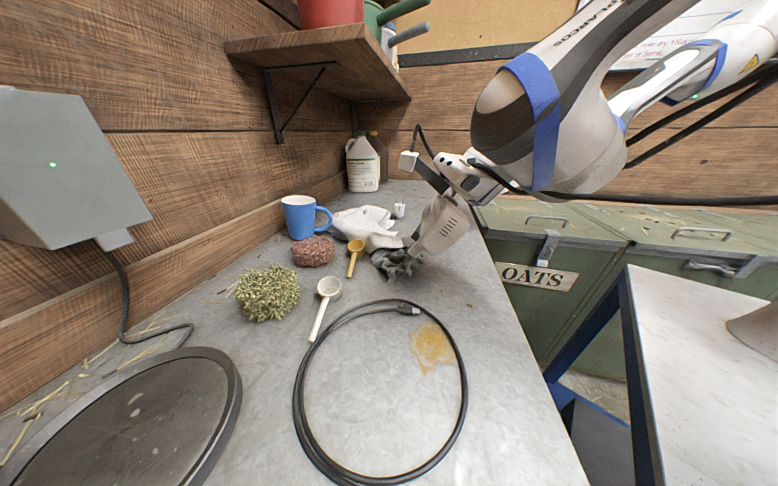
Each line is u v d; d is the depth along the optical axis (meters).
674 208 0.969
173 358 0.265
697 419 0.272
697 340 0.373
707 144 0.898
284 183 0.670
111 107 0.294
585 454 0.580
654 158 0.964
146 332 0.318
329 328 0.319
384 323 0.330
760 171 0.897
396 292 0.394
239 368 0.269
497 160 0.221
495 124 0.191
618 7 0.141
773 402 0.288
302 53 0.427
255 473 0.186
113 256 0.276
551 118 0.168
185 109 0.381
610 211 0.940
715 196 0.974
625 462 0.566
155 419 0.209
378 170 1.129
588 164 0.202
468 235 0.605
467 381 0.249
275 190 0.634
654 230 0.761
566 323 0.918
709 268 0.675
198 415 0.212
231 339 0.307
